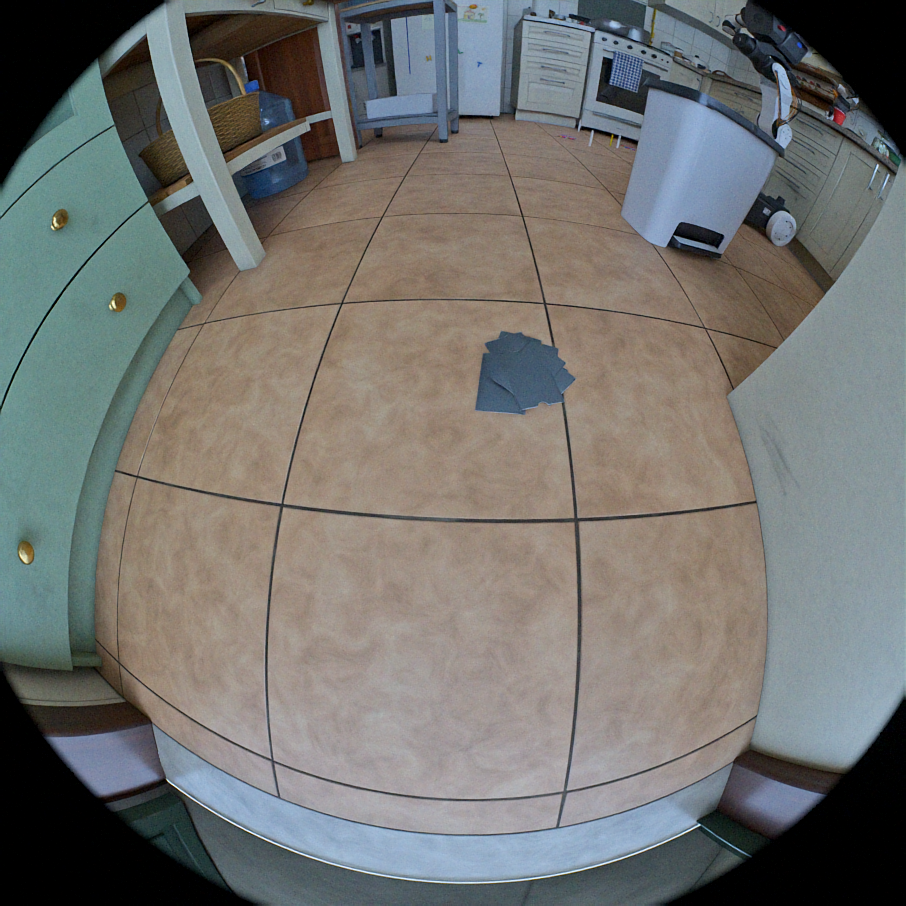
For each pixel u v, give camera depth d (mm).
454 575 282
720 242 535
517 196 662
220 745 157
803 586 179
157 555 268
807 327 200
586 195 698
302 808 130
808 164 400
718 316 466
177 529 289
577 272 496
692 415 361
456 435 350
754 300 515
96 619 193
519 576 280
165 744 124
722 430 350
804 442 219
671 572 271
